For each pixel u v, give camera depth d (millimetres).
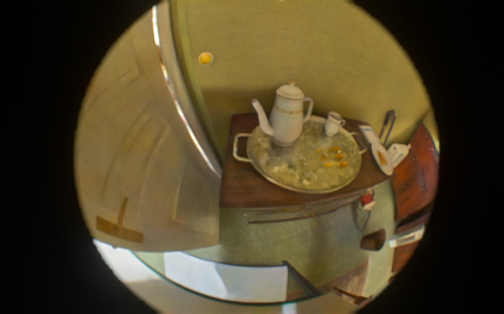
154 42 147
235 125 493
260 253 840
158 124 369
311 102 326
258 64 362
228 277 542
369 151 393
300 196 314
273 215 598
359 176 329
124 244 90
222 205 308
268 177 331
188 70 340
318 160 376
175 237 372
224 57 326
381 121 507
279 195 320
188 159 636
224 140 721
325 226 930
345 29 135
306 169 359
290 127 322
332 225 921
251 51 314
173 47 217
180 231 428
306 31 215
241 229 983
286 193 322
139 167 261
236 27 219
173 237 358
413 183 405
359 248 663
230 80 416
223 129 646
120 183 163
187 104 463
